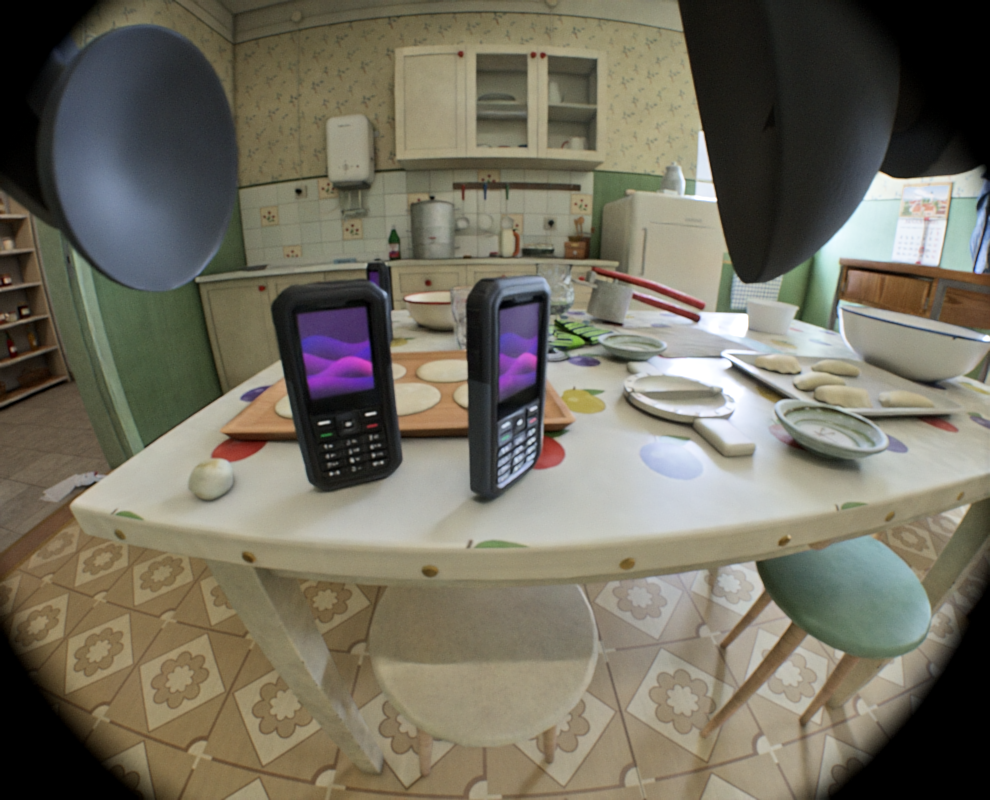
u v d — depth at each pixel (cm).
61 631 61.3
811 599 39.2
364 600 89.5
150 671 59.9
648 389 36.0
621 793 45.5
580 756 52.9
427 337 60.0
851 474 20.6
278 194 212.3
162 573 88.4
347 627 81.1
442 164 197.0
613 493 21.2
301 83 186.8
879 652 29.6
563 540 17.8
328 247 226.5
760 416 30.4
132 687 55.0
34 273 216.3
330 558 17.7
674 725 56.1
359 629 80.9
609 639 77.7
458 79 165.9
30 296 223.5
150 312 147.1
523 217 221.6
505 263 178.8
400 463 23.0
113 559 89.1
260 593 26.9
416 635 40.3
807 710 48.8
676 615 81.9
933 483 18.0
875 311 50.8
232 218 207.5
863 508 17.6
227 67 173.2
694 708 58.7
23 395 207.6
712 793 42.3
